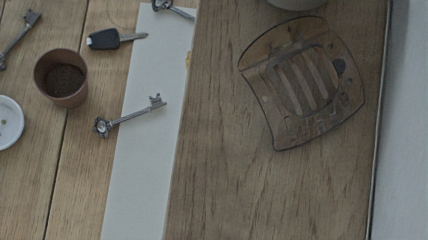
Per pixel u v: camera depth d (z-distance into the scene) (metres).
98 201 1.101
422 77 0.499
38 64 1.081
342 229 0.620
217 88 0.646
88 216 1.097
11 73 1.143
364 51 0.652
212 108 0.642
